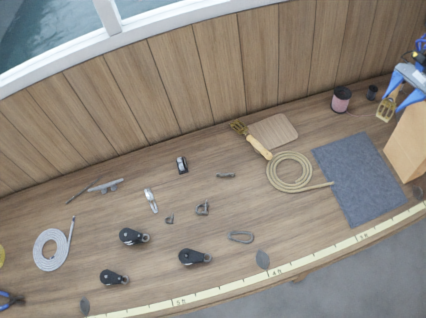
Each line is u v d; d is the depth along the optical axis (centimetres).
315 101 114.8
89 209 104.3
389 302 130.6
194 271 86.0
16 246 99.8
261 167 102.3
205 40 85.8
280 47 95.0
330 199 91.1
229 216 94.3
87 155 112.9
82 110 94.1
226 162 105.9
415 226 150.3
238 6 79.7
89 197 107.2
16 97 80.7
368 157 96.3
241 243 88.6
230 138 111.5
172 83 96.3
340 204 89.1
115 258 92.1
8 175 107.7
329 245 83.0
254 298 148.5
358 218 85.2
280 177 98.9
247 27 85.5
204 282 83.6
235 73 99.9
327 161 98.5
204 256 87.0
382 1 85.8
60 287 88.4
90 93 89.6
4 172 105.5
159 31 80.2
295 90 114.9
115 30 76.2
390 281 136.9
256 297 148.6
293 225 88.8
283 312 141.3
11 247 99.8
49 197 110.4
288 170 99.8
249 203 95.7
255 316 142.8
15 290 89.2
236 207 95.7
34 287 89.3
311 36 93.8
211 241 90.6
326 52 101.5
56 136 99.6
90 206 104.9
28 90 80.4
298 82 111.4
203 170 105.6
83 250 95.3
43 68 77.4
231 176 101.9
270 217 91.7
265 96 113.4
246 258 85.7
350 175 93.9
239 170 103.2
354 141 100.9
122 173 110.9
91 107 94.3
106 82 88.1
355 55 106.1
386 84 114.1
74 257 94.2
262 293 149.3
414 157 79.2
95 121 99.9
